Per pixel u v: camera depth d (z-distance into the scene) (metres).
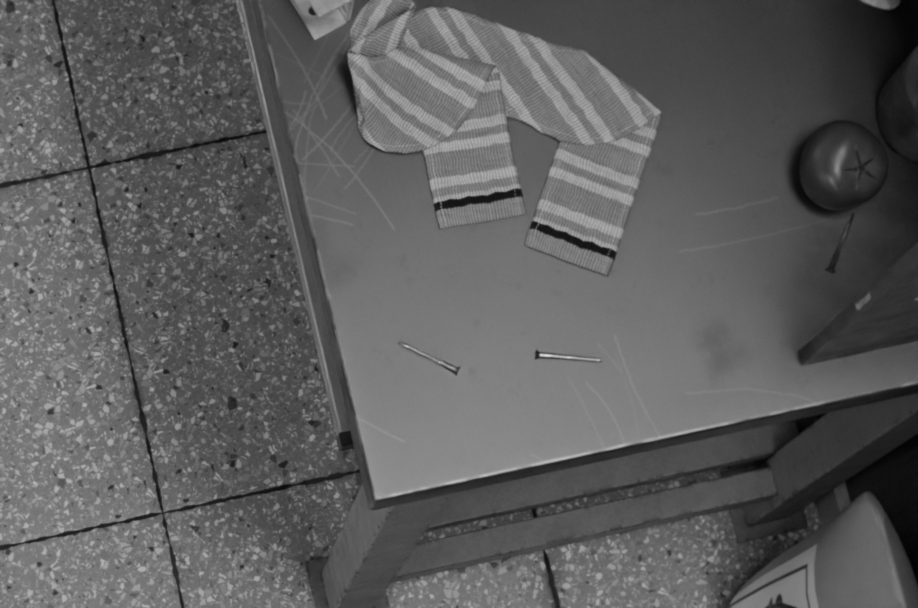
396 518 1.990
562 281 1.782
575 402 1.762
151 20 2.750
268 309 2.681
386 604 2.609
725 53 1.821
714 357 1.771
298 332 2.676
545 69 1.813
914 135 1.763
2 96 2.728
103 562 2.618
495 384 1.764
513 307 1.777
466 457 1.752
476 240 1.787
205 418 2.654
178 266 2.690
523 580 2.623
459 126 1.800
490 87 1.806
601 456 1.768
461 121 1.799
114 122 2.724
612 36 1.823
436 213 1.789
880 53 1.824
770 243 1.791
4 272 2.685
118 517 2.629
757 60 1.821
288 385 2.664
